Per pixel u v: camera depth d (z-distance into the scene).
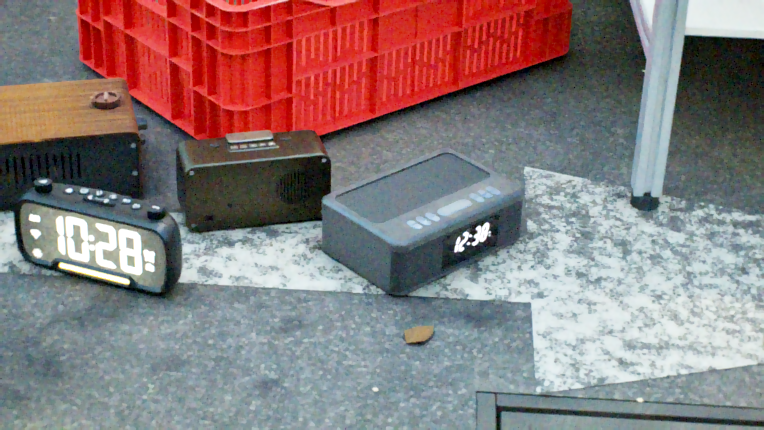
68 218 1.636
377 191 1.720
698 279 1.708
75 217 1.632
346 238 1.685
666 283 1.699
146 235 1.607
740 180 1.918
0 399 1.478
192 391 1.499
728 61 2.237
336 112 2.014
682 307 1.657
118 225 1.615
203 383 1.511
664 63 1.751
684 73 2.195
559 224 1.805
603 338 1.601
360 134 1.993
